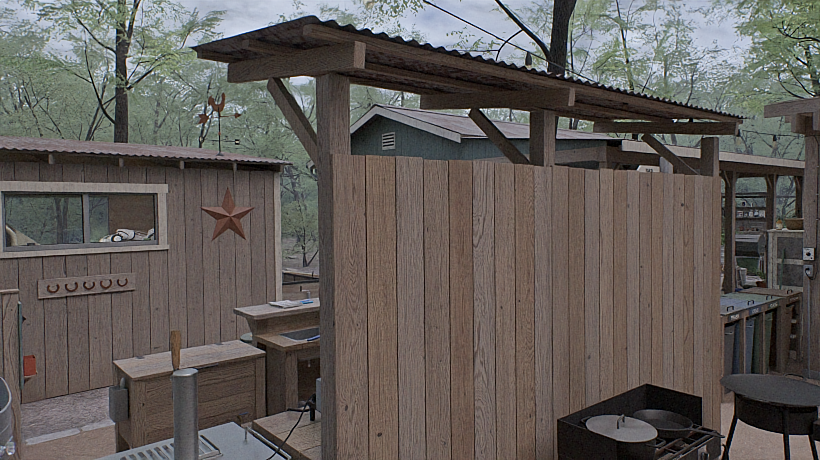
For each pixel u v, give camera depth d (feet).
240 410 11.750
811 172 19.310
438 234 7.419
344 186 6.460
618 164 24.492
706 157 13.002
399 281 7.010
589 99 11.148
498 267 8.196
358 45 6.105
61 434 15.291
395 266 6.965
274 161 22.591
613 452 7.558
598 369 9.935
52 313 18.213
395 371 6.998
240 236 22.111
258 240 22.591
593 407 8.828
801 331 21.492
